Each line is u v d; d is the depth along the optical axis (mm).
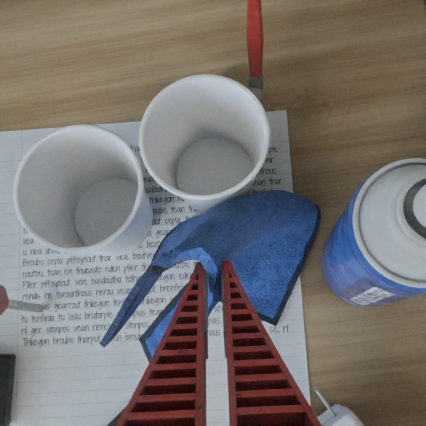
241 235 335
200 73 474
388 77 462
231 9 484
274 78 468
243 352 245
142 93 474
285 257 431
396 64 464
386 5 475
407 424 407
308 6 480
